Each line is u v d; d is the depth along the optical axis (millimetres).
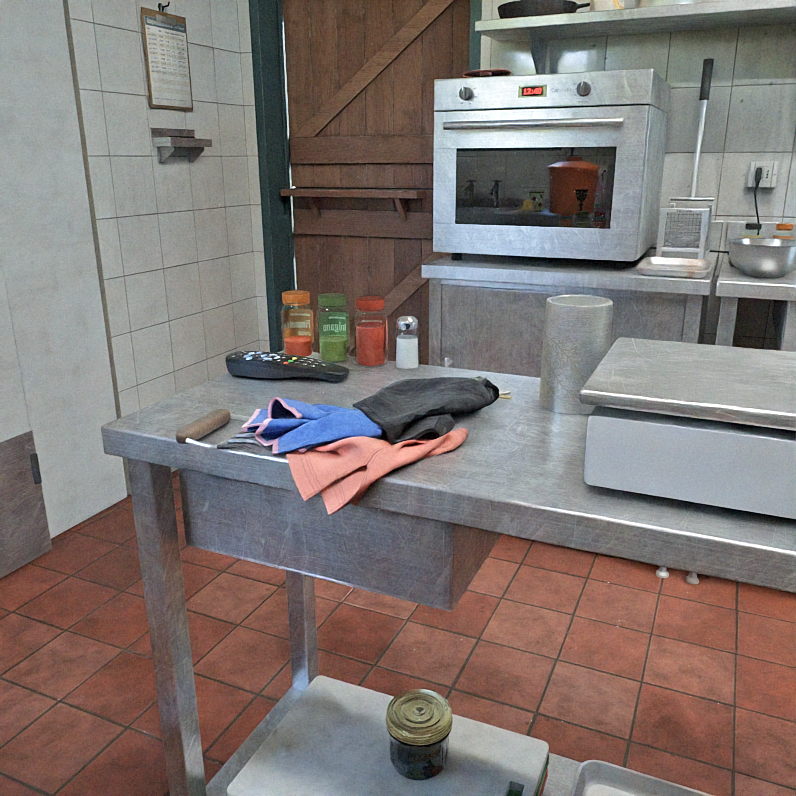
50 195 2290
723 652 1876
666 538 674
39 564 2301
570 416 966
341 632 1963
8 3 2087
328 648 1899
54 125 2273
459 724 1287
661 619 2011
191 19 2760
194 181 2883
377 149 3083
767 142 2366
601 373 765
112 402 2631
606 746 1580
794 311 1858
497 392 999
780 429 676
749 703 1700
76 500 2534
